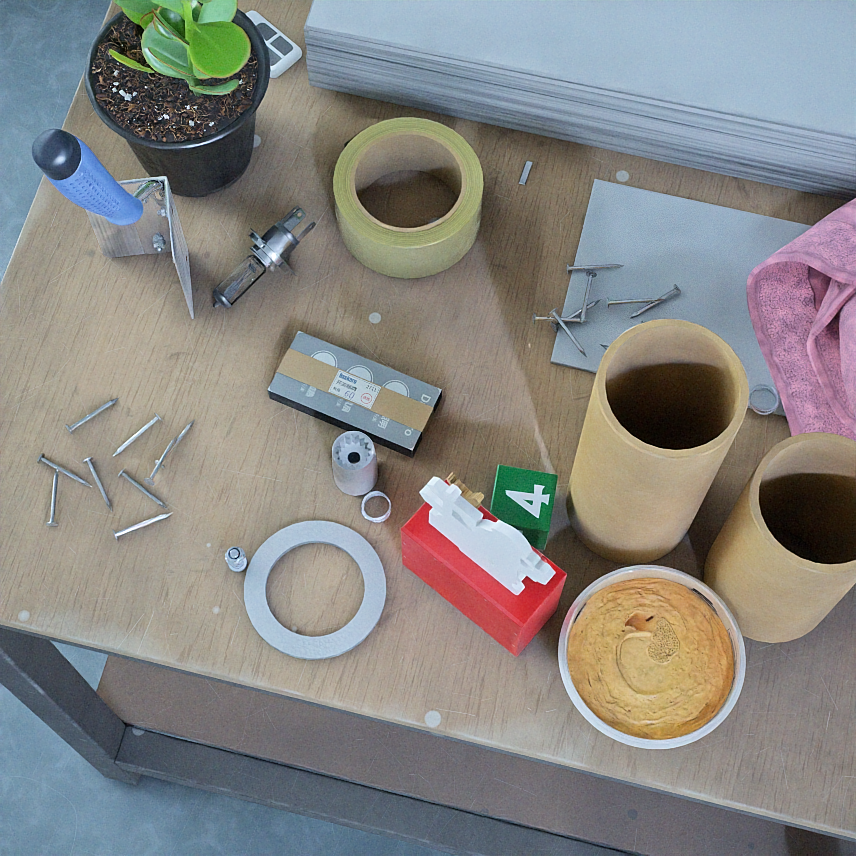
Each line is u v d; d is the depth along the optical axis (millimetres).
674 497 929
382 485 1073
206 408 1093
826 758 1005
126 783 1748
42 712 1409
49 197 1155
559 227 1148
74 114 1182
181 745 1616
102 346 1111
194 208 1152
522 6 1123
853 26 1118
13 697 1783
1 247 1997
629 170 1166
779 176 1150
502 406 1095
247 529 1061
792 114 1091
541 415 1092
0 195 2025
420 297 1126
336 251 1140
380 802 1596
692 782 999
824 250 1093
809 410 1087
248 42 984
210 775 1605
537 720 1013
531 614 954
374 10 1122
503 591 960
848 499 965
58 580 1047
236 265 1135
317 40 1137
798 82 1101
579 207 1154
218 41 986
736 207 1155
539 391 1099
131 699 1621
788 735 1010
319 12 1121
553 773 1595
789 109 1092
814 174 1139
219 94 1034
